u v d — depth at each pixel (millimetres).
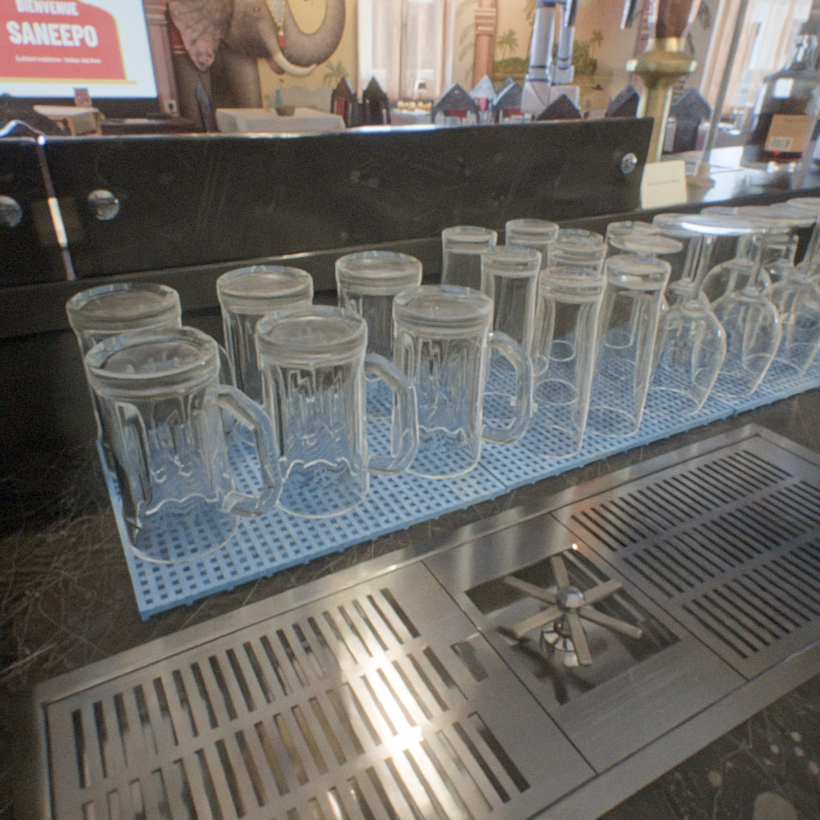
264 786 345
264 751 388
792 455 639
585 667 445
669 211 878
